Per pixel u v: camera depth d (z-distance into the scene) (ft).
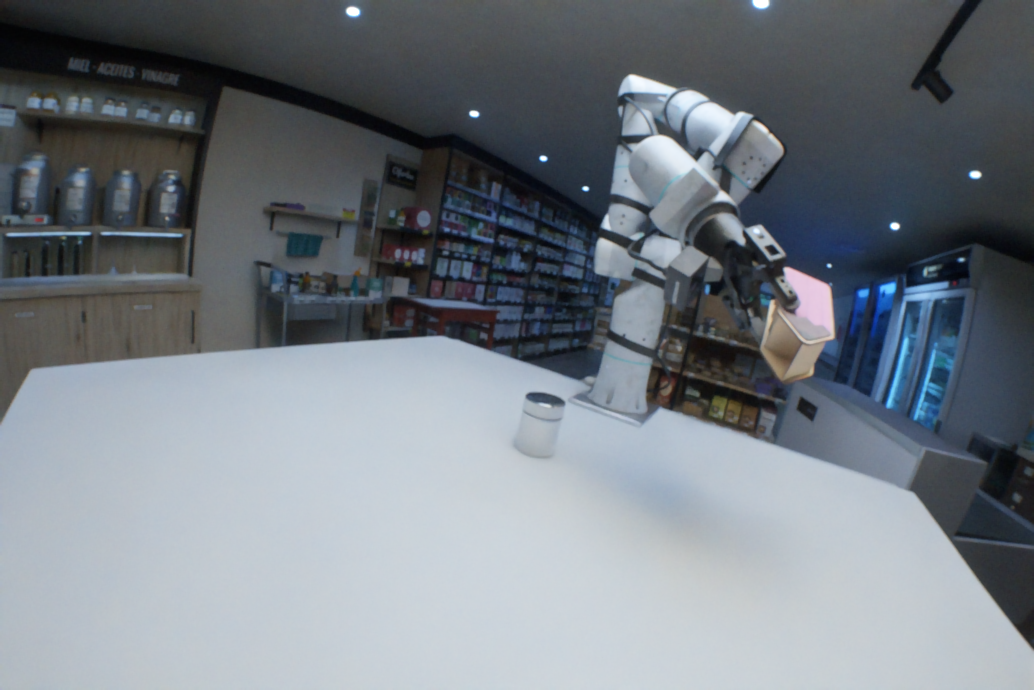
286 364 2.710
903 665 0.533
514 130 8.772
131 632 0.502
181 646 0.549
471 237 11.452
